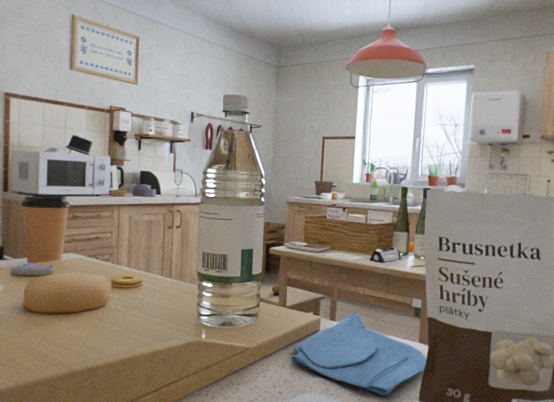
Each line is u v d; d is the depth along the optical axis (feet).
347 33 14.737
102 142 11.383
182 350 1.259
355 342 1.618
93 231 9.383
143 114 12.331
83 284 1.849
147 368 1.161
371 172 13.787
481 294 1.233
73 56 10.605
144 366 1.153
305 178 16.230
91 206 9.307
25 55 9.813
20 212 9.166
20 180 9.257
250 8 12.980
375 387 1.368
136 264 10.297
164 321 1.743
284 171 16.764
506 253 1.244
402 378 1.390
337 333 1.668
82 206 9.150
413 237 11.976
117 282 2.189
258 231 1.738
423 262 6.550
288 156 16.652
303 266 6.950
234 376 1.434
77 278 1.942
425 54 13.681
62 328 1.611
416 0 11.790
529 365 1.202
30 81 9.933
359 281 6.399
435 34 13.501
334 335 1.653
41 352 1.397
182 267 11.421
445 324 1.281
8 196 9.466
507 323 1.210
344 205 13.083
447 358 1.269
